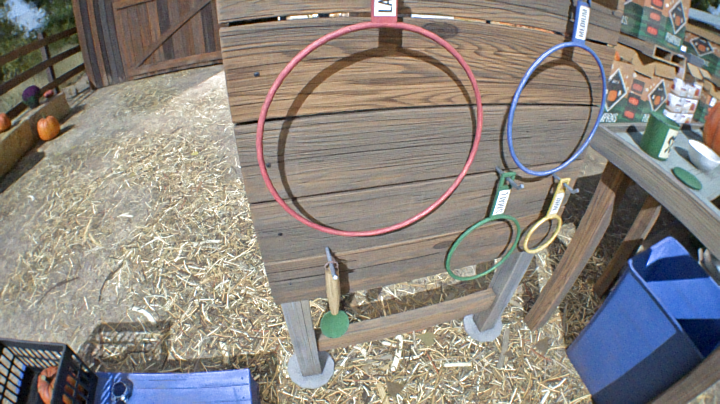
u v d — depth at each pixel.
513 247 0.724
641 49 2.227
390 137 0.527
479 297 1.016
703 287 0.647
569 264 0.918
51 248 1.407
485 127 0.559
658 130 0.578
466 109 0.529
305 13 0.387
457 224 0.690
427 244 0.702
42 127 2.545
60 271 1.281
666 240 0.794
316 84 0.448
